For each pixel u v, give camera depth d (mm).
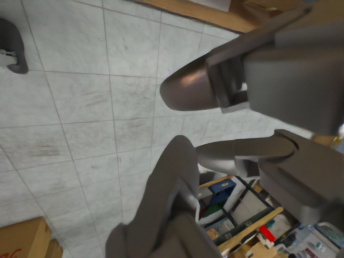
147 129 1035
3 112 636
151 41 742
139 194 1422
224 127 1443
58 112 730
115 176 1146
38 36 560
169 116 1059
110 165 1064
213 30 855
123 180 1212
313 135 3028
